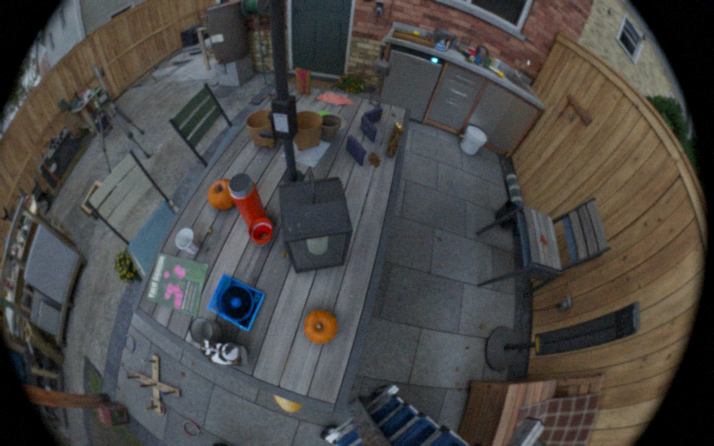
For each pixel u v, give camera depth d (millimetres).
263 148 1017
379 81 1118
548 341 886
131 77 2839
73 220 1373
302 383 588
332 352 645
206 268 719
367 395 1157
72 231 1314
